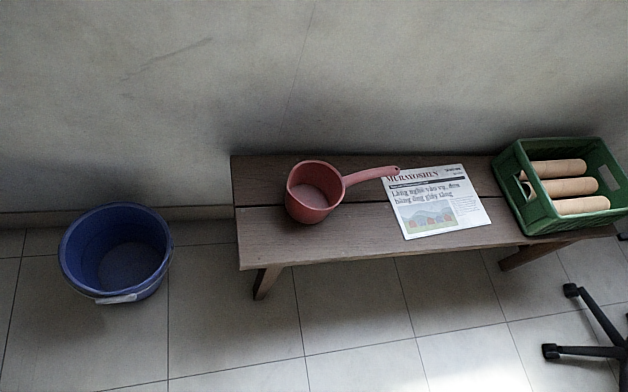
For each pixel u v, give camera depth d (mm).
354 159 1045
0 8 551
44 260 1105
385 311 1306
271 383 1109
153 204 1150
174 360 1072
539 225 1017
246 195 905
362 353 1218
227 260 1246
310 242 891
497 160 1135
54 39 609
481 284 1462
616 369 1442
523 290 1501
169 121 829
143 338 1077
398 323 1298
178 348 1088
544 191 995
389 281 1365
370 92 857
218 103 805
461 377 1267
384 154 1118
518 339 1391
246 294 1210
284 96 820
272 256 850
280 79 773
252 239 857
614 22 789
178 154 944
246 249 842
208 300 1171
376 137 1028
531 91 959
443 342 1309
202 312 1150
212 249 1250
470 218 1049
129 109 776
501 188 1137
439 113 977
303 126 928
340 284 1310
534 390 1314
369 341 1243
